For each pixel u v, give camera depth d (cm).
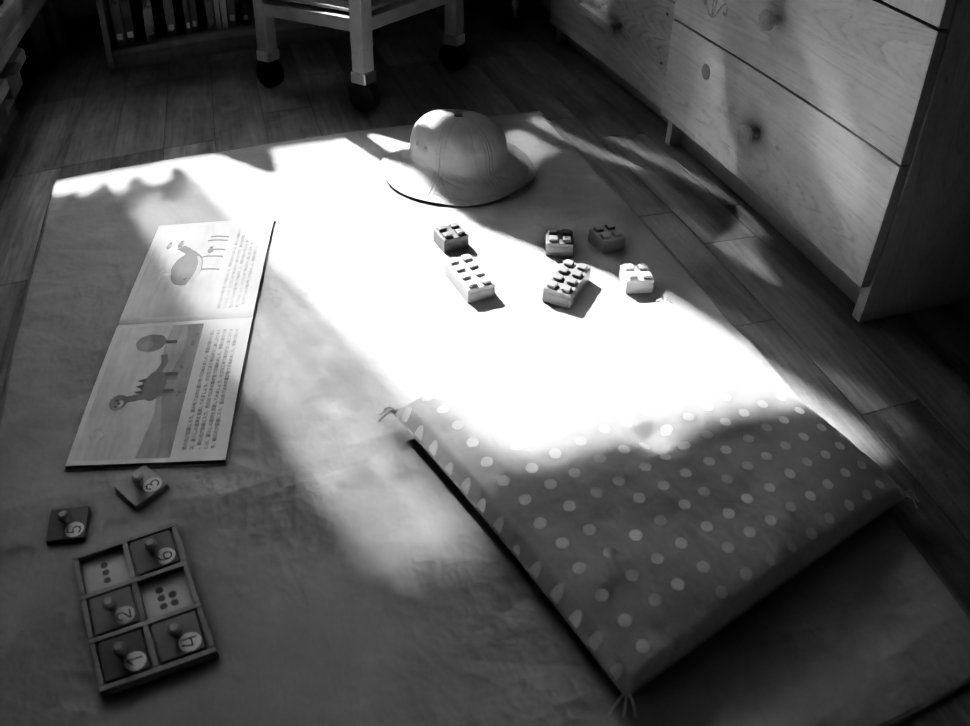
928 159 95.9
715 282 119.0
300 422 93.7
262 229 125.6
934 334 111.1
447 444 85.1
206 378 98.3
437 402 89.7
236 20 201.2
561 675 69.9
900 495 82.8
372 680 69.1
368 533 81.7
